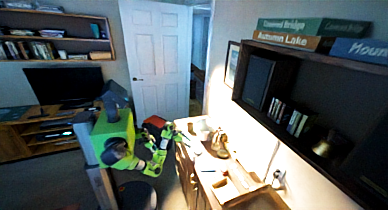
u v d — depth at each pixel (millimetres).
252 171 1174
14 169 1978
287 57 853
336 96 665
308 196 850
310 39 512
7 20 1754
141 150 2383
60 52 1948
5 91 2029
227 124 1571
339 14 633
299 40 544
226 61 1410
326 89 696
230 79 1405
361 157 453
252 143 1238
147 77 2479
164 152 1113
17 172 1945
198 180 1165
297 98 828
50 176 1921
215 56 1631
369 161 438
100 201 1196
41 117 1942
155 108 2792
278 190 1043
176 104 2942
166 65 2519
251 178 1167
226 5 1337
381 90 546
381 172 419
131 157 903
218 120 1748
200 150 1360
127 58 2235
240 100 932
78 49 2094
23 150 1998
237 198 1024
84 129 906
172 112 2982
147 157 2271
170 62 2524
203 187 1078
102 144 899
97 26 1976
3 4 1636
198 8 3684
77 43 2062
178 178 2004
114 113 961
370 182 441
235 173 1196
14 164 2040
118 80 2468
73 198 1711
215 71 1672
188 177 1467
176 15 2249
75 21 1958
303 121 613
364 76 580
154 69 2473
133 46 2197
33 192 1748
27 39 1880
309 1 728
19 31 1724
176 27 2320
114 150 818
